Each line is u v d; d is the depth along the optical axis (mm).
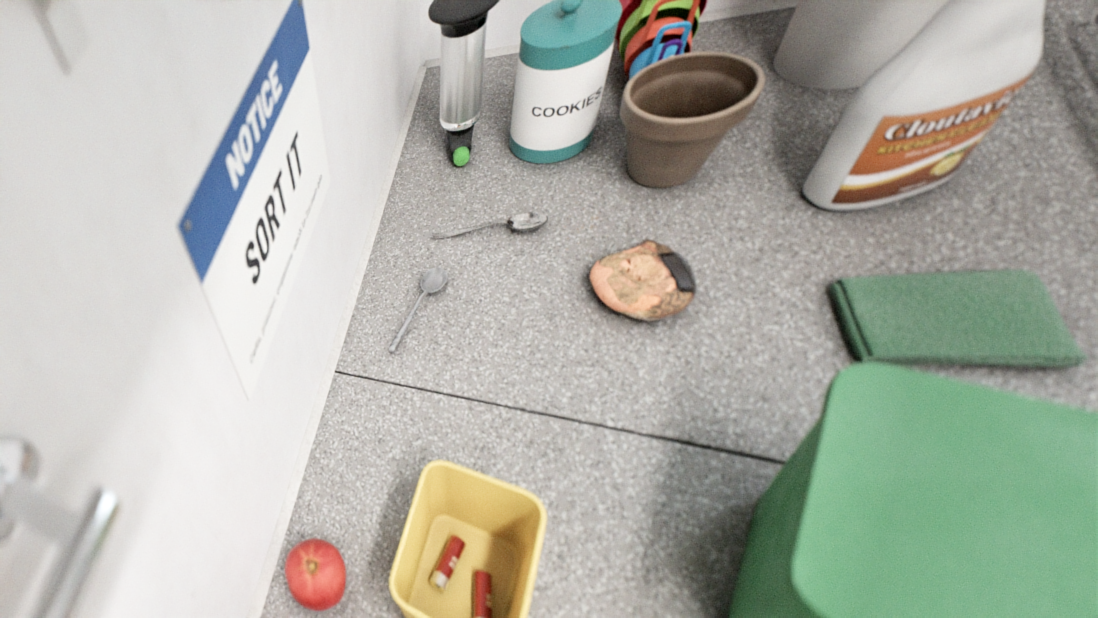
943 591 267
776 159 564
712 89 570
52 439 278
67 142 261
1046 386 386
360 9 617
